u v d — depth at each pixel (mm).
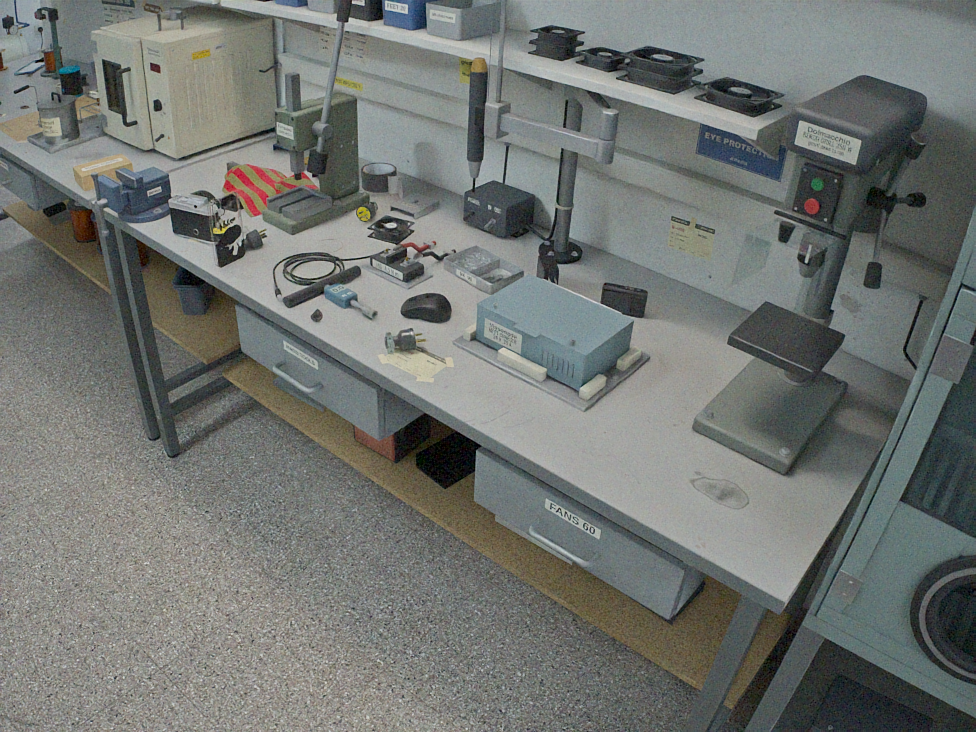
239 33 2189
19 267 3494
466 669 1967
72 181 2118
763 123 1311
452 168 2083
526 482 1365
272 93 2377
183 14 2330
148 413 2522
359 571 2207
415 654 1995
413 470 2264
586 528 1316
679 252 1754
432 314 1582
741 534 1170
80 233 3268
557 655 2014
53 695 1780
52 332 3071
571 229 1921
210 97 2212
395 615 2092
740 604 1180
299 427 2398
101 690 1815
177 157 2213
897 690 1636
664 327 1625
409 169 2187
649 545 1251
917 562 945
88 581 2091
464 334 1533
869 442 1356
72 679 1828
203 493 2410
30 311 3191
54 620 1968
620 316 1480
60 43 3295
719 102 1366
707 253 1707
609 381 1453
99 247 3203
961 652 953
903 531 943
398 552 2273
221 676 1894
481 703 1888
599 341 1409
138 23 2242
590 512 1306
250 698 1851
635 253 1832
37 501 2318
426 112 1998
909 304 1456
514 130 1555
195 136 2230
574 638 2059
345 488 2470
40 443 2534
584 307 1499
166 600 2069
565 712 1876
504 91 1866
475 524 2109
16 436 2551
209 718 1792
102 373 2869
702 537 1163
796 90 1423
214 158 2262
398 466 2274
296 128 1770
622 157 1694
